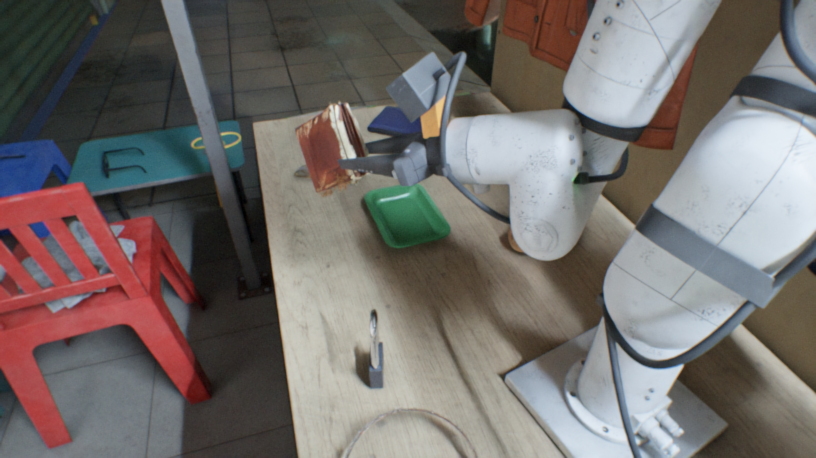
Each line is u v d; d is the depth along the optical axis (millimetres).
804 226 287
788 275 299
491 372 672
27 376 1191
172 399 1454
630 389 532
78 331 1180
